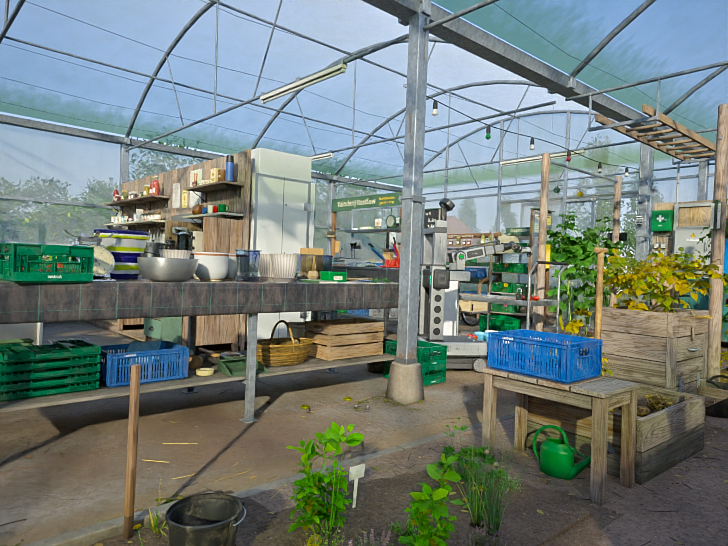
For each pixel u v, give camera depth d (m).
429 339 4.563
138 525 1.620
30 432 2.721
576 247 5.691
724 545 1.847
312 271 3.756
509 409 3.457
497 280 9.947
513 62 4.344
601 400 2.098
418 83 3.543
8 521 1.831
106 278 2.625
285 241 5.492
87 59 6.678
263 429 2.856
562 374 2.239
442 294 4.575
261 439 2.697
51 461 2.347
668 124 4.597
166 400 3.381
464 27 3.852
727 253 3.881
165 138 8.378
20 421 2.893
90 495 2.031
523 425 2.666
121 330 6.178
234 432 2.792
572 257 5.722
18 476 2.191
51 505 1.947
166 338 5.022
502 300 4.919
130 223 7.036
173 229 5.615
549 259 5.590
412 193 3.542
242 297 2.900
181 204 6.297
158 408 3.198
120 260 2.842
